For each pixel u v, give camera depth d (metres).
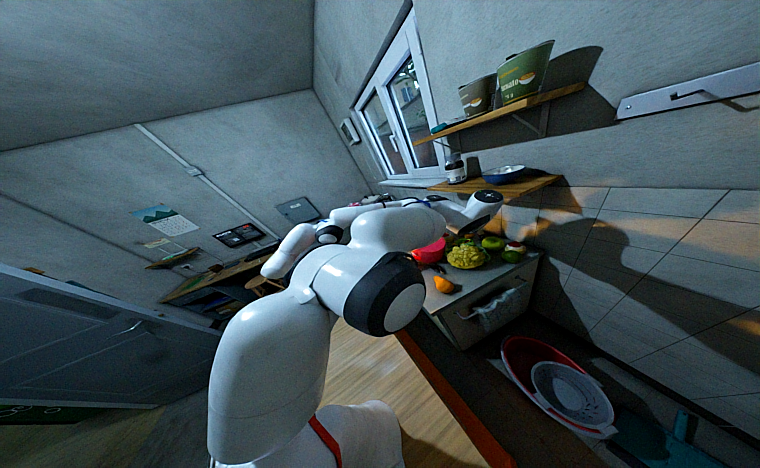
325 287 0.178
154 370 1.106
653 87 0.315
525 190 0.482
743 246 0.342
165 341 1.030
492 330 1.021
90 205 1.519
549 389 0.737
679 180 0.357
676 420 0.633
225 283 2.014
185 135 1.532
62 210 1.473
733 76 0.255
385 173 1.733
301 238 0.668
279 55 1.162
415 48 0.643
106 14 0.682
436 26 0.526
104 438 1.219
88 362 0.933
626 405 0.718
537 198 0.611
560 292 0.813
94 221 1.575
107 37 0.758
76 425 1.377
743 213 0.320
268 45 1.058
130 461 1.047
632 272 0.524
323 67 1.260
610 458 0.625
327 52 1.092
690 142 0.320
